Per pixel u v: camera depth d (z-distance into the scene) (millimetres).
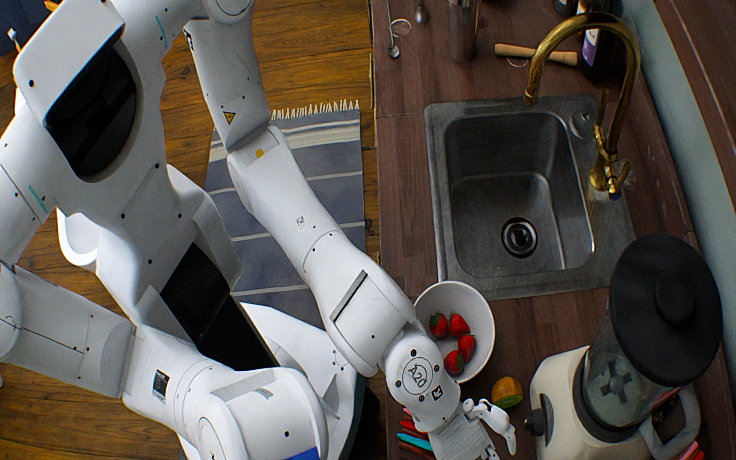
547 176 1253
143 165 662
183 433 521
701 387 836
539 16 1289
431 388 677
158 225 743
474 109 1163
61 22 453
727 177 421
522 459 840
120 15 500
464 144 1213
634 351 509
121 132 609
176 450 1822
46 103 448
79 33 466
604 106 999
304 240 733
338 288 686
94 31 475
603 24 760
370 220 2175
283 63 2623
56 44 451
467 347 893
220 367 533
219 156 2387
